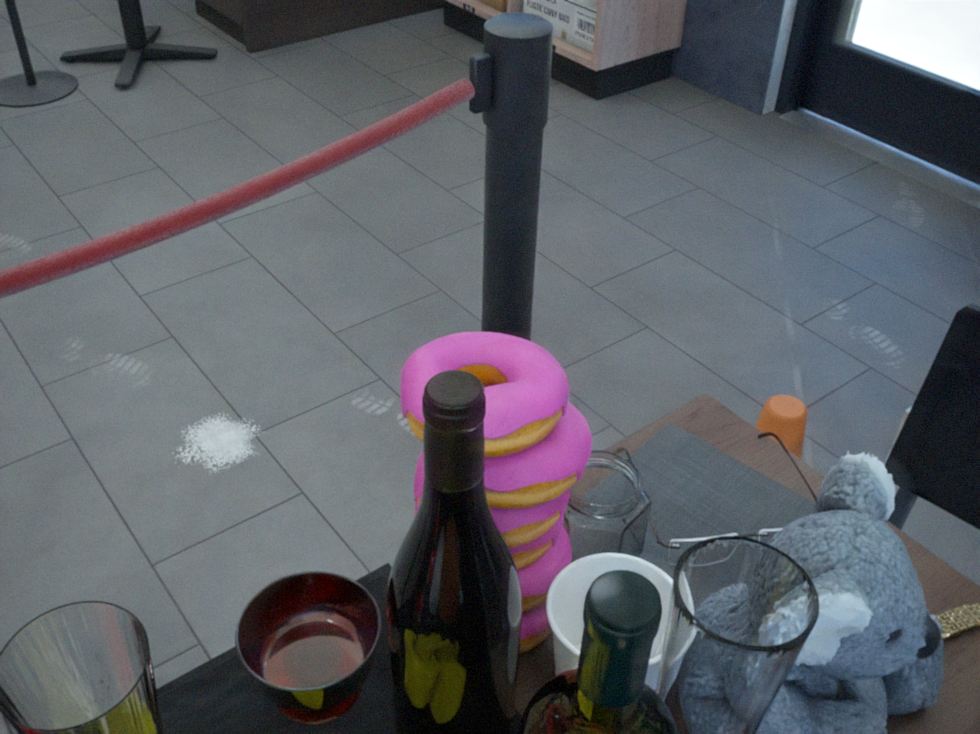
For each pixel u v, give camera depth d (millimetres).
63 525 1787
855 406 2085
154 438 1972
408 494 1864
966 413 933
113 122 3113
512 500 583
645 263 2510
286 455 1941
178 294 2369
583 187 2820
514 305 1187
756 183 2859
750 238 2616
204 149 2972
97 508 1821
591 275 2462
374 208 2706
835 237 2629
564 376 593
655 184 2842
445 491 494
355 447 1962
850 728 596
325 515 1819
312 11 3642
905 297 2411
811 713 590
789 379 2153
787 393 2115
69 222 2626
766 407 1383
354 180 2830
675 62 3443
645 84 3401
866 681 631
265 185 904
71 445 1952
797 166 2949
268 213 2677
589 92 3313
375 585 747
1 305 2323
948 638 716
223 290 2385
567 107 3249
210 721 654
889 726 660
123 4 3364
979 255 2572
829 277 2475
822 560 543
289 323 2284
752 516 808
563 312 2336
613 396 2098
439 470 487
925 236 2643
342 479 1892
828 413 2066
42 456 1926
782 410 1371
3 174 2834
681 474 845
